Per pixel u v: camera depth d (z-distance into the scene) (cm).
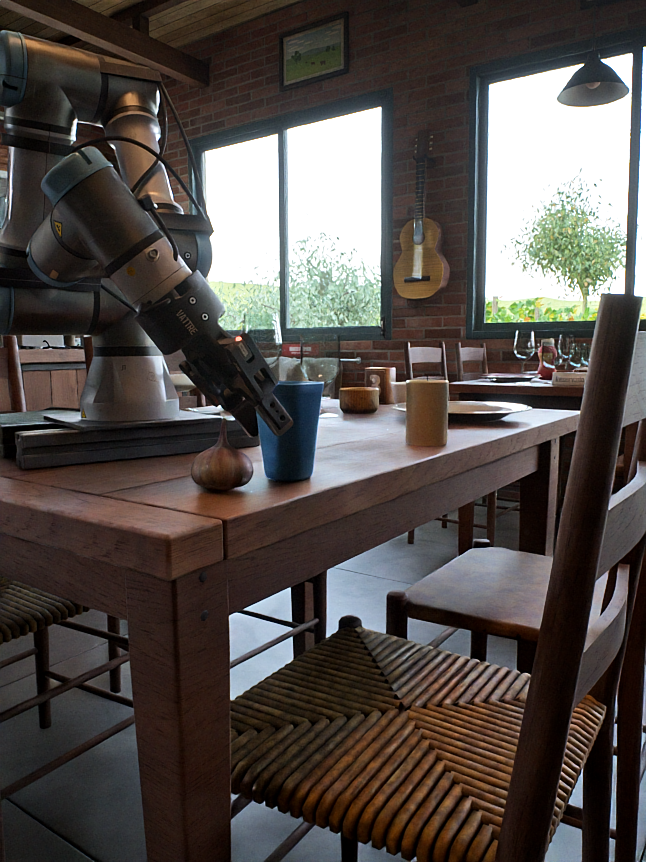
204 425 87.8
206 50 486.8
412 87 398.3
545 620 49.8
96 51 505.3
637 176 335.6
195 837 59.4
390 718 76.6
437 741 71.7
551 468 142.0
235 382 62.5
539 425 119.3
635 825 98.6
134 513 55.0
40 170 72.0
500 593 118.3
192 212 512.0
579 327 363.7
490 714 77.4
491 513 278.3
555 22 347.8
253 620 220.6
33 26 462.7
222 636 60.2
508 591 119.2
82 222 57.1
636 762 97.2
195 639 57.3
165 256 59.5
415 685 85.3
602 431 45.8
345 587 251.4
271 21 451.0
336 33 422.3
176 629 55.6
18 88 67.5
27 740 151.1
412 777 66.0
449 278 398.9
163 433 84.5
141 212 58.9
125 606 62.6
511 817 52.5
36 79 67.8
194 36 483.7
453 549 298.8
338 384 448.0
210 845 61.2
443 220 396.7
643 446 75.6
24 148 70.2
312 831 122.2
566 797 64.2
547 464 141.3
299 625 180.5
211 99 489.2
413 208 407.0
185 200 515.2
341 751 70.5
